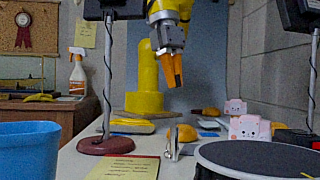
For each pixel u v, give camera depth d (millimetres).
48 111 929
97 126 808
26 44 1322
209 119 1017
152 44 685
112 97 1383
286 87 957
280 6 613
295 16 606
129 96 1055
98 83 1374
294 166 346
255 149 425
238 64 1431
